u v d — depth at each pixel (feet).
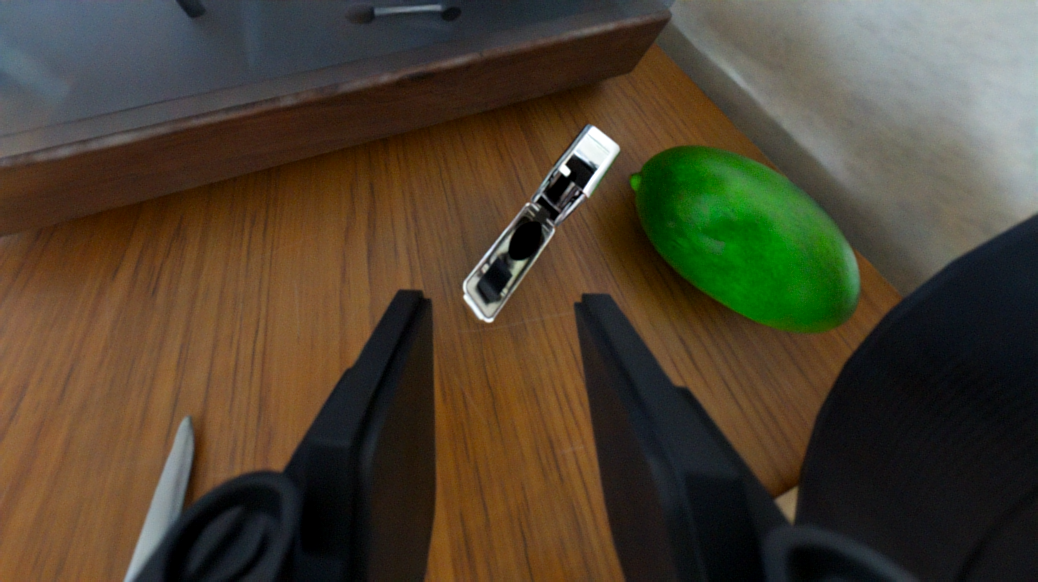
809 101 0.560
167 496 0.312
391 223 0.491
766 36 0.606
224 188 0.526
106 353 0.394
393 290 0.436
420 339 0.188
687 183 0.395
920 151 0.450
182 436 0.338
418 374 0.177
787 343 0.400
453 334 0.406
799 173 0.594
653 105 0.634
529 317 0.417
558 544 0.305
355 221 0.493
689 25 0.753
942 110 0.425
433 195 0.519
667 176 0.416
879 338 0.166
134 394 0.370
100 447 0.344
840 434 0.177
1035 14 0.354
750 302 0.342
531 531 0.310
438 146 0.576
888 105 0.471
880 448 0.165
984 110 0.395
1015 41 0.368
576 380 0.378
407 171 0.545
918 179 0.456
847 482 0.174
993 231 0.404
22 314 0.418
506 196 0.518
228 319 0.415
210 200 0.513
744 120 0.672
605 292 0.434
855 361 0.173
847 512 0.174
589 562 0.299
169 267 0.453
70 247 0.469
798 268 0.326
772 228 0.342
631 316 0.417
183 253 0.464
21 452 0.342
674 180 0.406
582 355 0.199
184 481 0.321
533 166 0.551
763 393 0.371
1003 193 0.393
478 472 0.333
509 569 0.296
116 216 0.498
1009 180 0.387
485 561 0.299
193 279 0.444
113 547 0.304
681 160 0.423
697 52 0.746
